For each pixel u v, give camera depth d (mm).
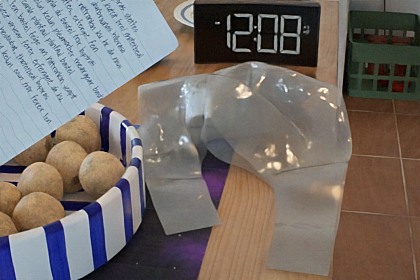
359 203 1981
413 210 1944
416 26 2783
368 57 2525
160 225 642
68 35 397
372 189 2045
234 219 651
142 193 635
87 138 695
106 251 581
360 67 2550
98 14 400
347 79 2676
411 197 2003
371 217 1918
